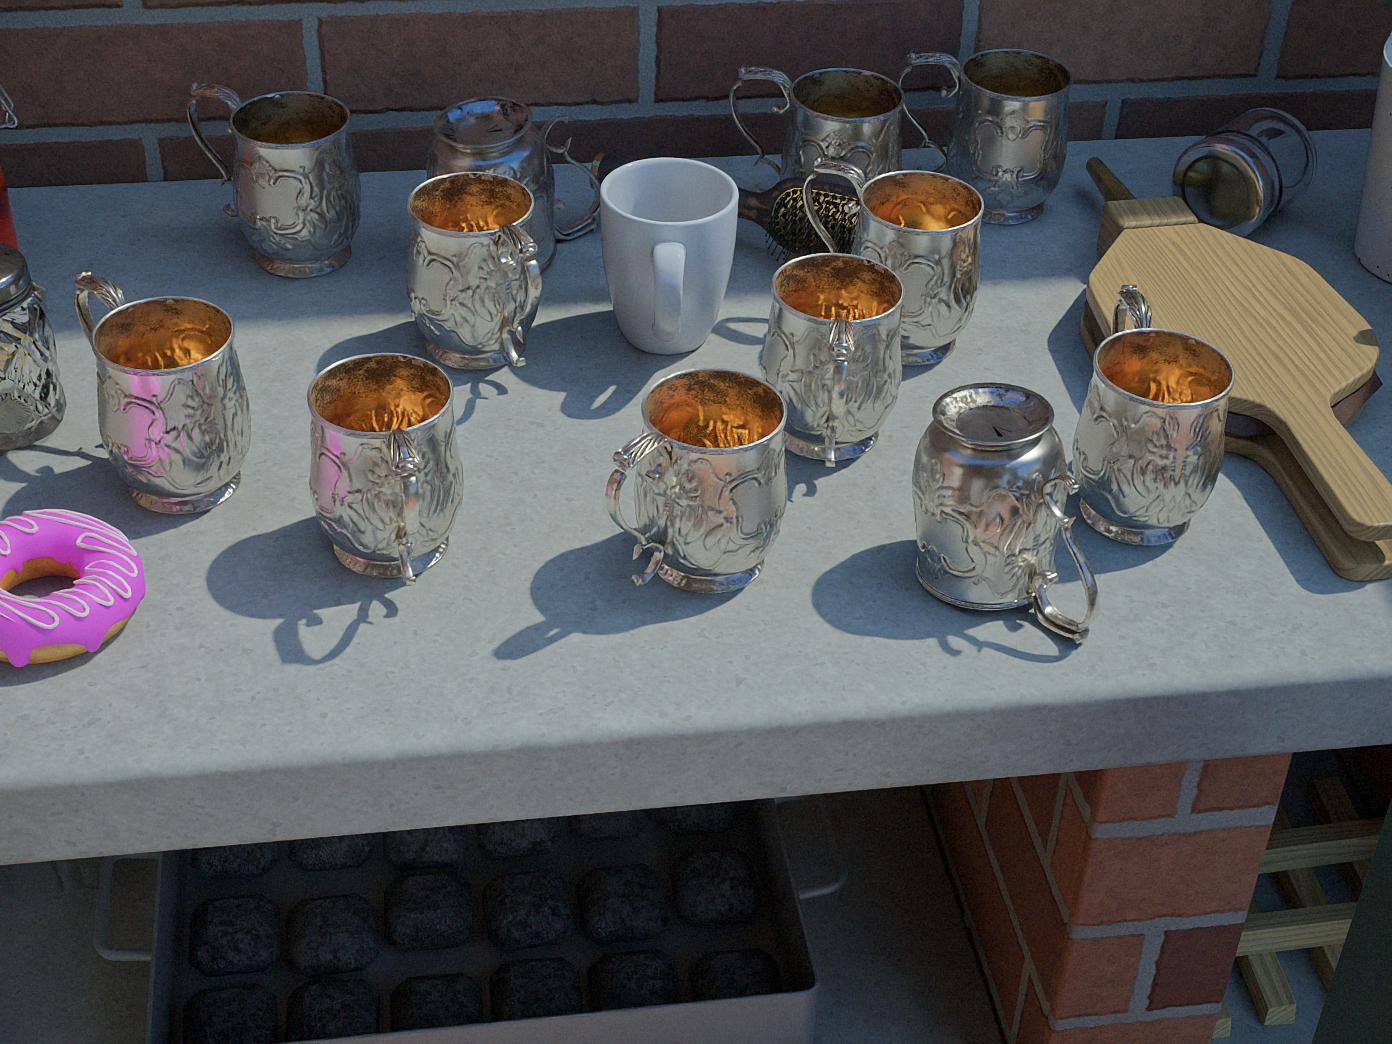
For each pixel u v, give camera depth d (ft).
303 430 4.036
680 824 4.929
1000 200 4.693
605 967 4.530
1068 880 4.036
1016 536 3.547
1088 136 5.127
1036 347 4.354
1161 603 3.700
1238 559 3.807
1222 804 3.876
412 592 3.660
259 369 4.198
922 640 3.600
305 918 4.604
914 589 3.710
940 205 4.292
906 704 3.475
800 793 3.550
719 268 4.163
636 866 4.761
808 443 4.016
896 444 4.061
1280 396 3.999
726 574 3.644
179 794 3.332
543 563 3.735
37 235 4.588
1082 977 4.127
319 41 4.677
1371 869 2.885
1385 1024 2.874
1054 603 3.691
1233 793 3.861
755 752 3.470
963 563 3.600
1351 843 4.896
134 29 4.595
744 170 4.927
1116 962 4.114
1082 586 3.731
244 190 4.366
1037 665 3.558
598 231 4.678
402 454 3.386
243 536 3.770
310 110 4.476
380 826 3.443
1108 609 3.682
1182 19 4.970
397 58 4.730
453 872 4.755
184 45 4.635
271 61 4.689
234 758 3.324
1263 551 3.828
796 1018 4.383
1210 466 3.725
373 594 3.652
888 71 4.936
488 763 3.393
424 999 4.436
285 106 4.469
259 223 4.377
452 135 4.357
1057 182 4.748
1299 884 4.871
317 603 3.628
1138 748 3.605
